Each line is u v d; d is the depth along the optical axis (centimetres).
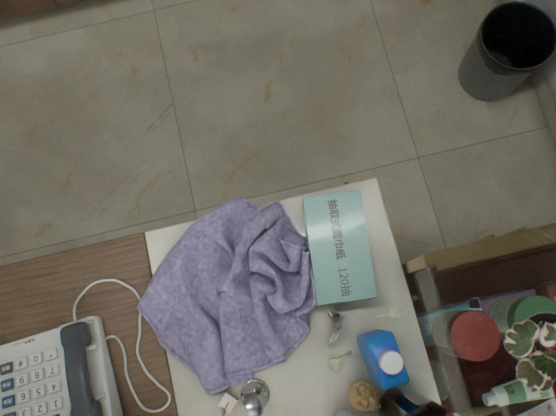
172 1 195.6
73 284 94.8
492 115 181.2
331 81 186.3
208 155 182.7
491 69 161.3
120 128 186.2
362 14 191.1
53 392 86.2
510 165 177.4
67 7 197.0
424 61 186.4
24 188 183.2
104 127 186.5
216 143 183.5
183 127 185.2
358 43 188.9
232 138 183.6
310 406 88.8
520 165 177.2
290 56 189.0
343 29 190.3
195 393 90.1
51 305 94.2
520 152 178.1
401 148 180.2
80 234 179.0
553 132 176.7
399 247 173.4
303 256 87.3
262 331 88.3
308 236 87.2
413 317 91.1
